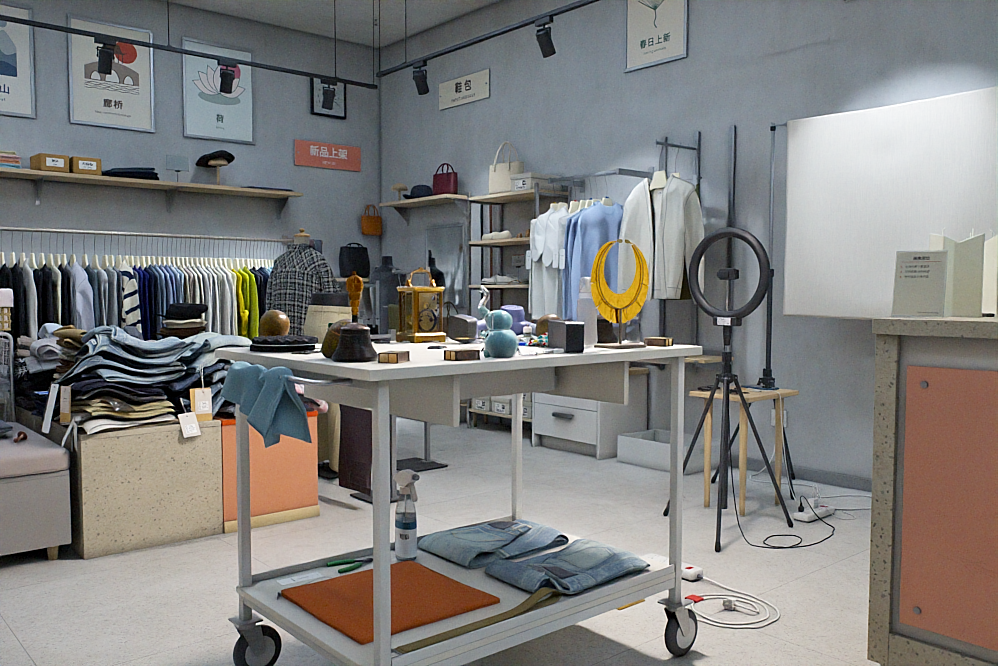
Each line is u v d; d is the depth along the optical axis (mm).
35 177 5367
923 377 1883
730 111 4560
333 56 6839
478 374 2033
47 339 3652
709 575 2856
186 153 6102
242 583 2066
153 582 2779
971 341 1815
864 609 2553
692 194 4353
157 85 5948
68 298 5225
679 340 4872
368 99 7070
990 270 2092
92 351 3141
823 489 4097
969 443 1815
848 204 3764
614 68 5168
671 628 2188
